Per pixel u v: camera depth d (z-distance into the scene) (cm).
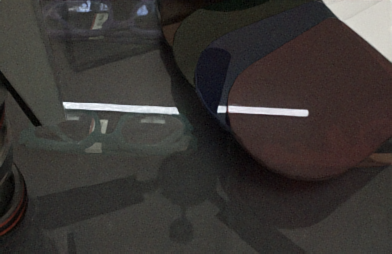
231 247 36.0
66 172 40.4
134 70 45.7
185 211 39.3
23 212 15.7
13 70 10.2
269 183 40.8
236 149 42.2
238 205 39.8
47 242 37.4
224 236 38.4
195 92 44.9
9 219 14.9
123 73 45.5
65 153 41.2
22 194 15.3
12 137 41.7
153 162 41.3
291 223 39.2
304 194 40.5
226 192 40.3
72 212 38.7
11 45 9.5
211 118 43.6
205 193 40.1
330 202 40.2
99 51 46.6
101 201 39.3
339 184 41.1
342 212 39.9
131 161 41.2
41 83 11.0
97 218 38.6
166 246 37.8
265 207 39.8
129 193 39.8
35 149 41.3
